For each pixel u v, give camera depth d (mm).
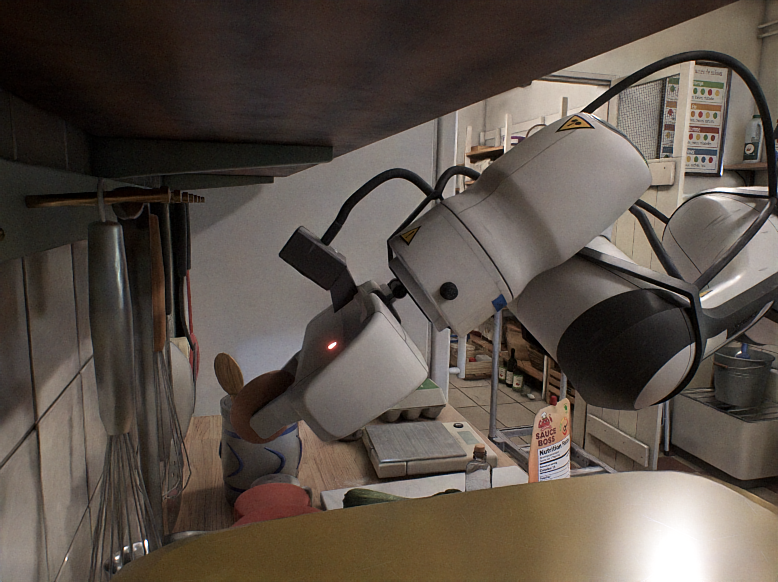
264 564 205
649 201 2680
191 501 901
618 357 378
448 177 442
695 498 257
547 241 375
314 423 319
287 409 373
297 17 172
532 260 382
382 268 1393
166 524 835
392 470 979
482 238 369
